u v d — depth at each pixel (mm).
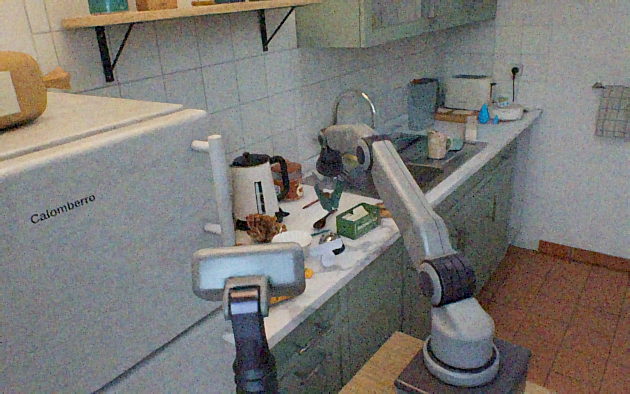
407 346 1216
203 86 1607
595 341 2355
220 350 943
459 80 2882
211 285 393
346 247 1477
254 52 1761
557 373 2183
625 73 2557
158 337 813
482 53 2961
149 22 1404
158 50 1447
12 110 743
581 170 2852
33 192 609
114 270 723
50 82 841
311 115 2099
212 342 920
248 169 1571
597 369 2186
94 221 683
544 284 2826
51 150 642
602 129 2657
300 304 1223
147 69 1427
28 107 772
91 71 1294
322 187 1298
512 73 2863
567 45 2676
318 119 2145
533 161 3001
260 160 1589
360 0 1716
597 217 2887
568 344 2350
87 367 716
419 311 1952
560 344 2355
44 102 798
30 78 767
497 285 2852
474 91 2837
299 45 1937
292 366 1268
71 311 679
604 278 2836
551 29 2696
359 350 1583
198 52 1563
